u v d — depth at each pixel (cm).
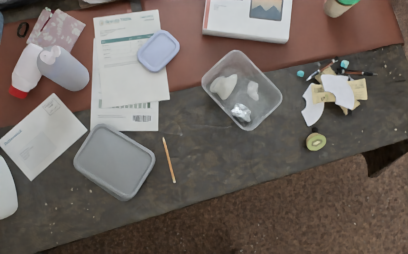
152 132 108.8
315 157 107.9
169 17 112.8
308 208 178.8
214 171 107.5
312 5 113.5
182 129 108.9
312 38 112.3
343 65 110.3
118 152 105.7
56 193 106.5
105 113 109.1
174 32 112.3
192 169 107.6
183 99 110.0
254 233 177.3
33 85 106.1
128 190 104.6
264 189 179.7
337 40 112.2
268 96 110.2
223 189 106.6
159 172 107.4
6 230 105.2
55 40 111.3
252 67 111.1
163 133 108.8
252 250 176.3
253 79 110.8
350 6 103.5
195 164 107.7
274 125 109.2
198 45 111.8
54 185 106.8
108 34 111.8
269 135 108.9
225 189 106.6
